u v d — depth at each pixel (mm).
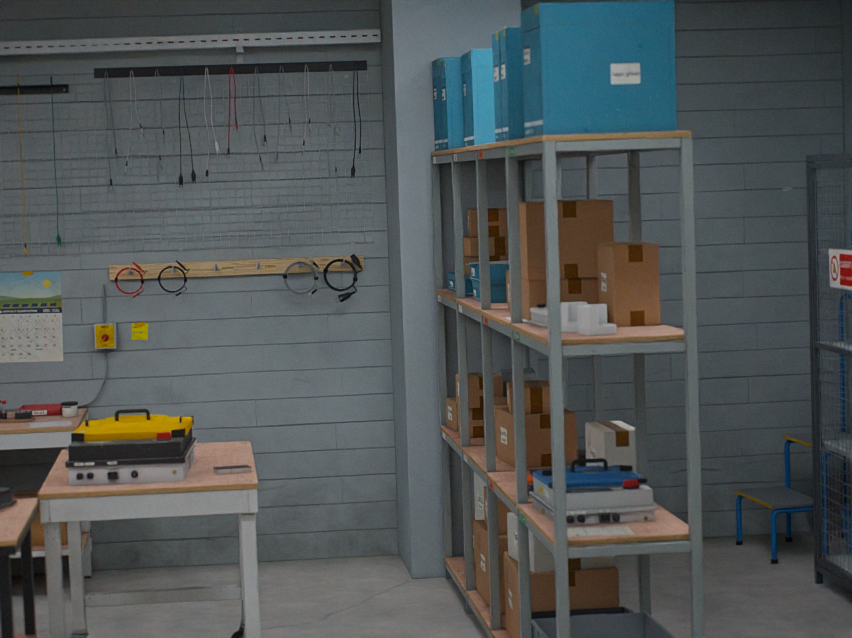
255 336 9426
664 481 9691
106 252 9316
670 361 9653
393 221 9137
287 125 9375
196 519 9453
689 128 9587
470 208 8891
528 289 6723
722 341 9675
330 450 9504
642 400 6714
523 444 6680
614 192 9567
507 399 7757
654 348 5954
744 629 7766
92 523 9400
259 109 9356
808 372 9732
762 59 9603
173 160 9327
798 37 9615
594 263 6733
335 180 9417
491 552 7449
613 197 9568
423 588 8761
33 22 9215
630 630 6691
